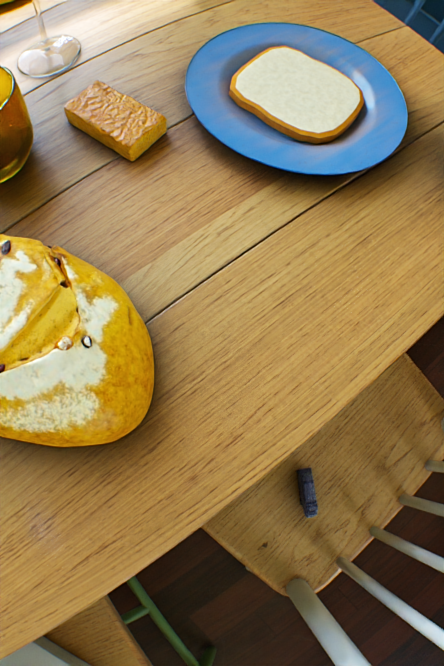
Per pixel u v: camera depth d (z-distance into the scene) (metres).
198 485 0.310
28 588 0.276
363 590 0.972
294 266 0.361
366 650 0.924
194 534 0.988
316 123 0.385
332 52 0.422
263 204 0.375
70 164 0.374
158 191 0.372
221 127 0.375
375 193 0.389
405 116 0.398
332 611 0.953
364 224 0.378
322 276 0.361
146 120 0.367
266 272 0.358
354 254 0.369
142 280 0.349
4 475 0.299
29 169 0.371
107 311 0.291
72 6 0.445
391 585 0.978
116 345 0.288
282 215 0.374
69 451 0.308
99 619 0.528
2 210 0.357
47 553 0.286
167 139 0.388
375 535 0.575
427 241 0.380
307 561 0.574
